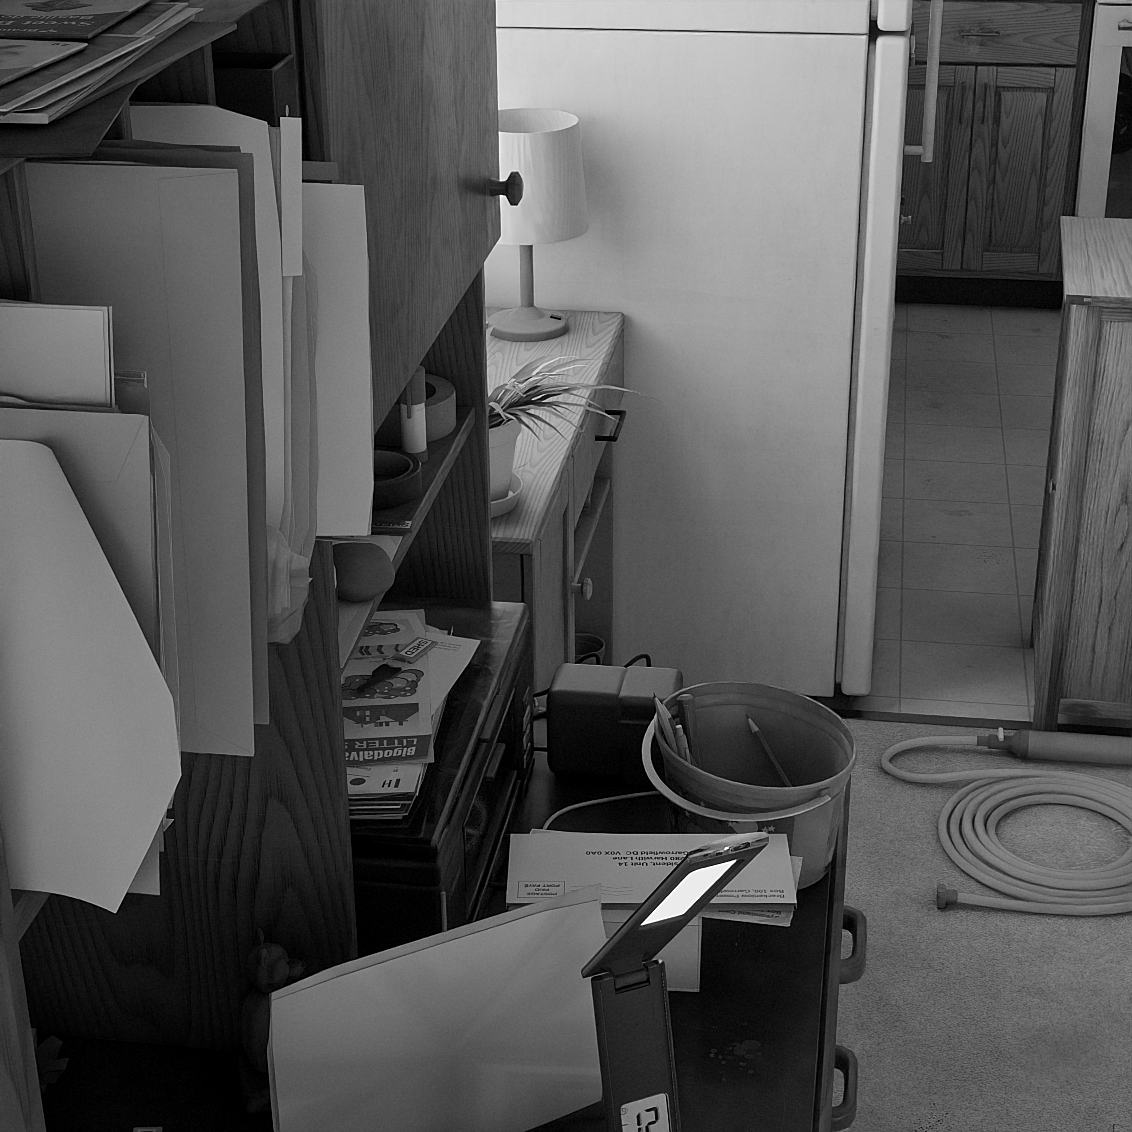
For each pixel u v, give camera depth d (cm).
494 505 268.3
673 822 194.5
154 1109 164.0
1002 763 356.2
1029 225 559.9
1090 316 327.4
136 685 93.9
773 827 185.4
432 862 165.0
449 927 170.0
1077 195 554.2
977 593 415.9
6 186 95.3
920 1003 296.4
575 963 156.5
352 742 171.9
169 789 94.0
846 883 323.9
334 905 162.2
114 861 96.3
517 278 345.9
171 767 93.7
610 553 361.7
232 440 104.6
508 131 332.0
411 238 162.0
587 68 329.2
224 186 101.1
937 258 567.4
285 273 118.0
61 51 92.7
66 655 95.5
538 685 274.9
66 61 92.3
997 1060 284.9
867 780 351.6
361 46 143.4
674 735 191.8
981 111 548.8
